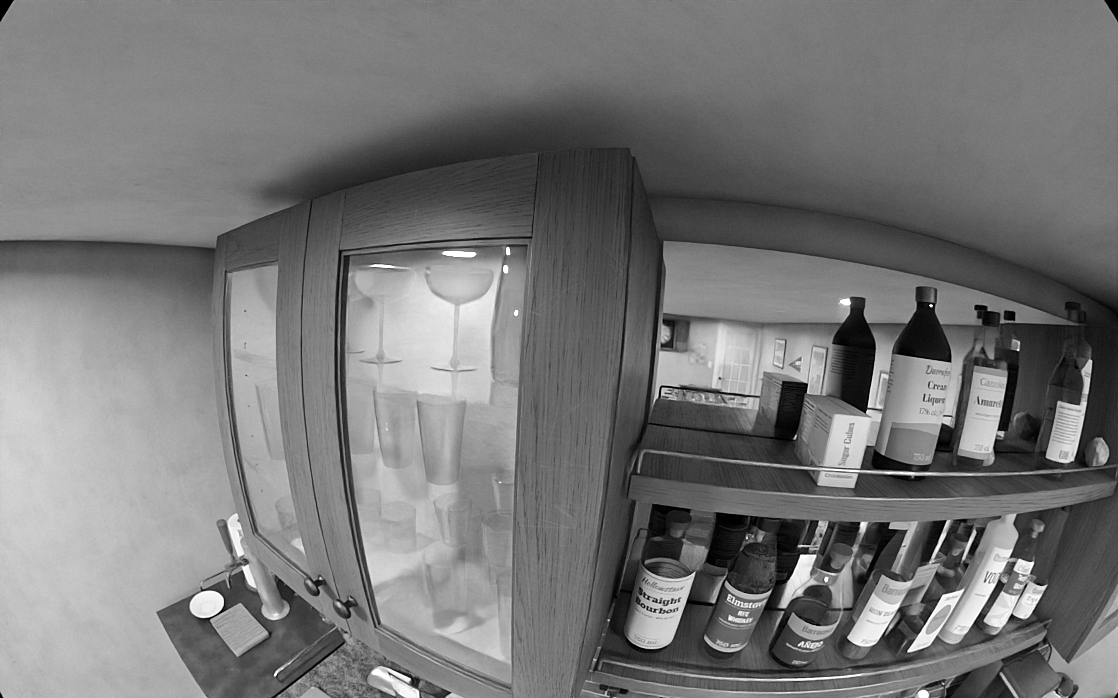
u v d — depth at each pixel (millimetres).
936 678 215
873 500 282
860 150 249
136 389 664
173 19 71
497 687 333
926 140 180
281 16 124
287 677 585
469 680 342
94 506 440
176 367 824
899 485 299
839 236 446
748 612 386
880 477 329
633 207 255
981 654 183
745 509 333
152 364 726
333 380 349
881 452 346
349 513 371
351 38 172
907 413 312
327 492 378
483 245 281
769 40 156
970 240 319
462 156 423
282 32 141
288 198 532
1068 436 157
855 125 214
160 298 737
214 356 483
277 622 774
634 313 307
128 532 555
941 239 370
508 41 200
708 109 266
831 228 449
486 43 202
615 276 245
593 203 244
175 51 101
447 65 227
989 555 252
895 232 407
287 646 697
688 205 523
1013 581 208
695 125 300
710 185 452
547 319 263
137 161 219
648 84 244
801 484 334
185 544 786
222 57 137
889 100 160
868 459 391
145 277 666
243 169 362
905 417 314
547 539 281
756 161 348
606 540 322
